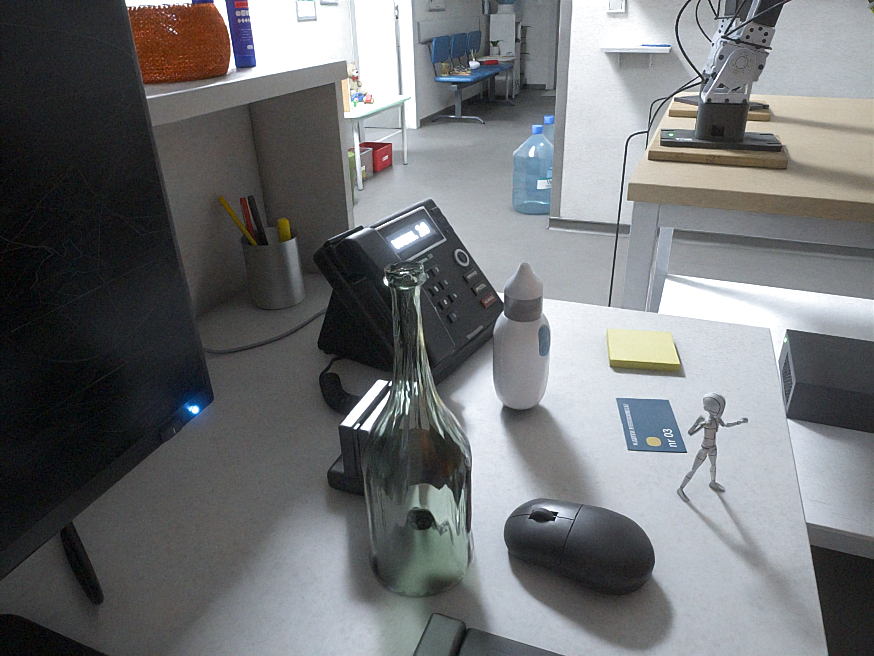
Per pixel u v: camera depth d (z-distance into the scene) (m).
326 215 0.916
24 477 0.324
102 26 0.328
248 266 0.841
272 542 0.487
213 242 0.854
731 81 1.089
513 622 0.418
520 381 0.600
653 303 2.225
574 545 0.433
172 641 0.410
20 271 0.306
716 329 0.776
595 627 0.412
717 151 1.103
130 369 0.383
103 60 0.332
